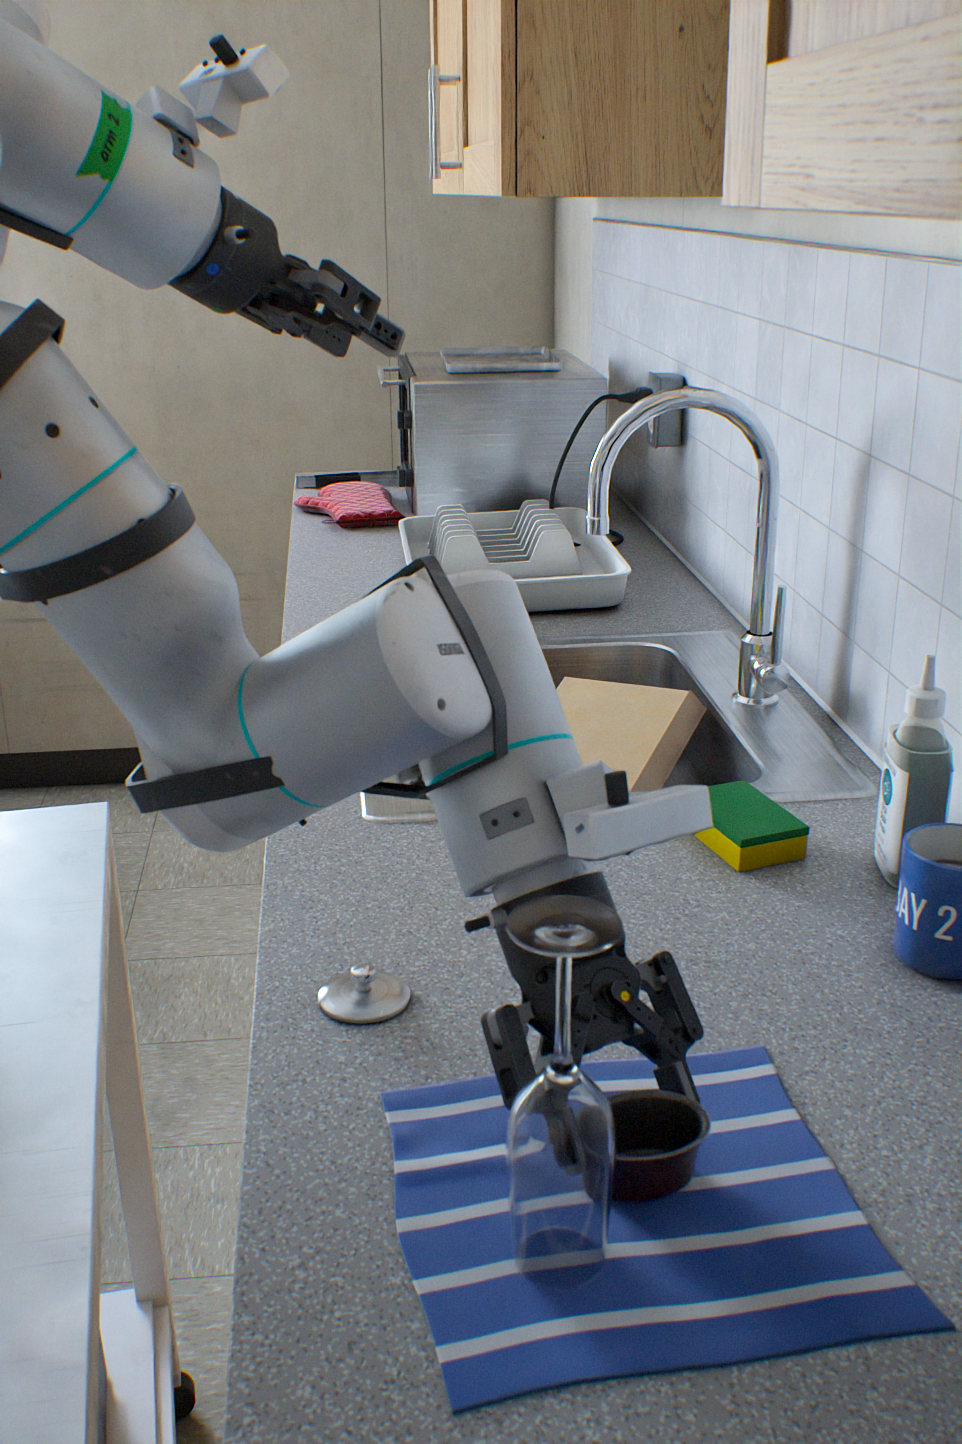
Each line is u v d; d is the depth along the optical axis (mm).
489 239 3246
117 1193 2147
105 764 3618
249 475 3388
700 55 1657
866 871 1198
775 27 669
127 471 771
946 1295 735
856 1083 915
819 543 1560
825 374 1512
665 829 769
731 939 1093
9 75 769
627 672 1805
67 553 757
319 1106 899
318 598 2004
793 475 1636
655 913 1134
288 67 3062
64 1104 969
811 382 1558
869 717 1436
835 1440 649
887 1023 980
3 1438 702
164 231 858
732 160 739
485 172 1842
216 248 893
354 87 3093
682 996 865
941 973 1027
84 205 827
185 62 3035
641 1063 937
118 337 3236
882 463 1367
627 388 2523
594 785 812
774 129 669
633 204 2420
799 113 632
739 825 1214
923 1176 827
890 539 1358
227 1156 2232
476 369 2347
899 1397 672
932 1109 887
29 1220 858
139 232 852
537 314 3321
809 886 1174
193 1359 1835
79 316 3209
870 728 1434
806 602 1614
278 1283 751
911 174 515
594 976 839
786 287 1624
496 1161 843
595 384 2287
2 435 734
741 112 719
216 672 809
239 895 3062
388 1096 904
